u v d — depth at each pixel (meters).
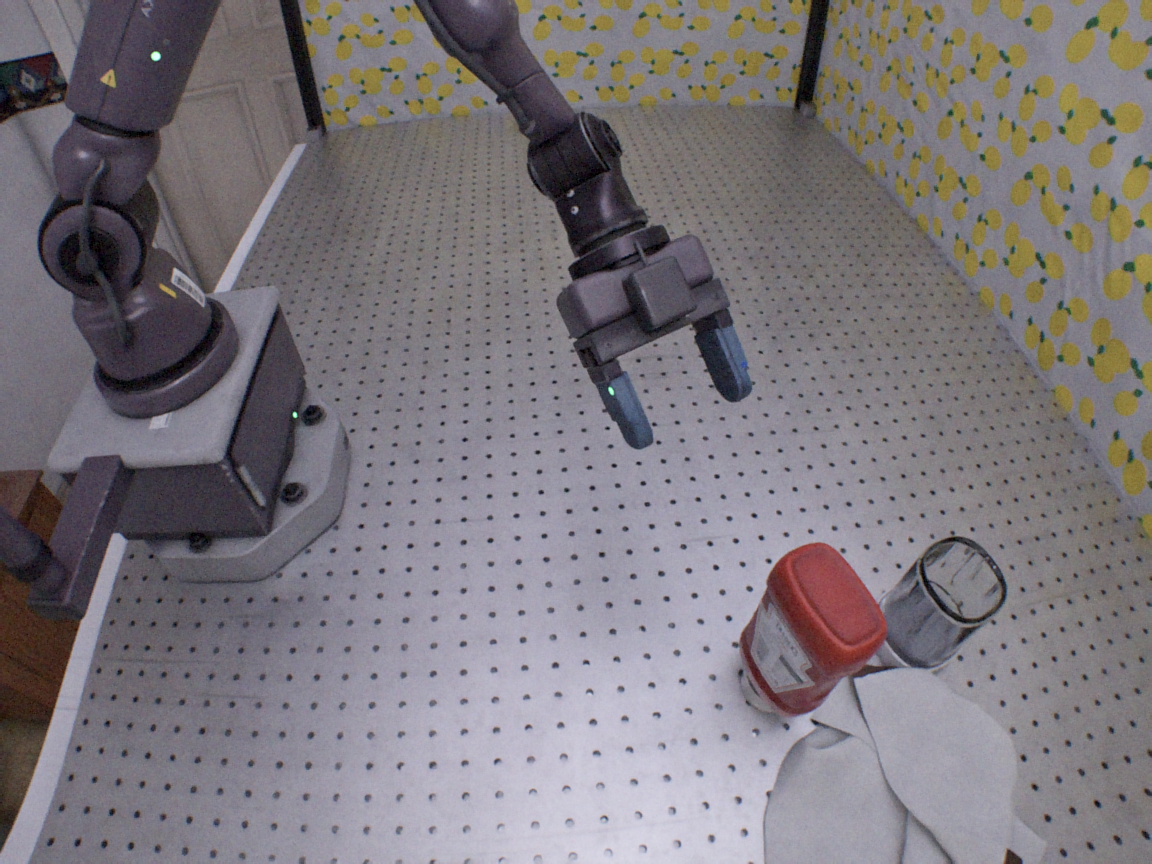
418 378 0.726
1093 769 0.396
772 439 0.653
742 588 0.538
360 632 0.516
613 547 0.571
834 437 0.652
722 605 0.528
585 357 0.419
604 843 0.400
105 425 0.447
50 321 1.426
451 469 0.635
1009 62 0.669
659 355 0.744
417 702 0.475
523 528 0.587
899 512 0.584
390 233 0.949
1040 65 0.617
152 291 0.416
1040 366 0.712
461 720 0.465
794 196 1.011
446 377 0.726
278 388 0.556
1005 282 0.765
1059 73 0.591
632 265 0.385
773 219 0.957
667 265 0.367
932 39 0.819
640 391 0.704
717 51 1.211
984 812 0.370
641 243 0.377
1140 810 0.374
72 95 0.310
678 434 0.660
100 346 0.410
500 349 0.757
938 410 0.675
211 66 1.349
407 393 0.710
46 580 0.335
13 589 0.982
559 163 0.385
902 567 0.543
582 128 0.374
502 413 0.686
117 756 0.427
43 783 0.407
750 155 1.120
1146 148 0.500
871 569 0.544
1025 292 0.726
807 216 0.966
